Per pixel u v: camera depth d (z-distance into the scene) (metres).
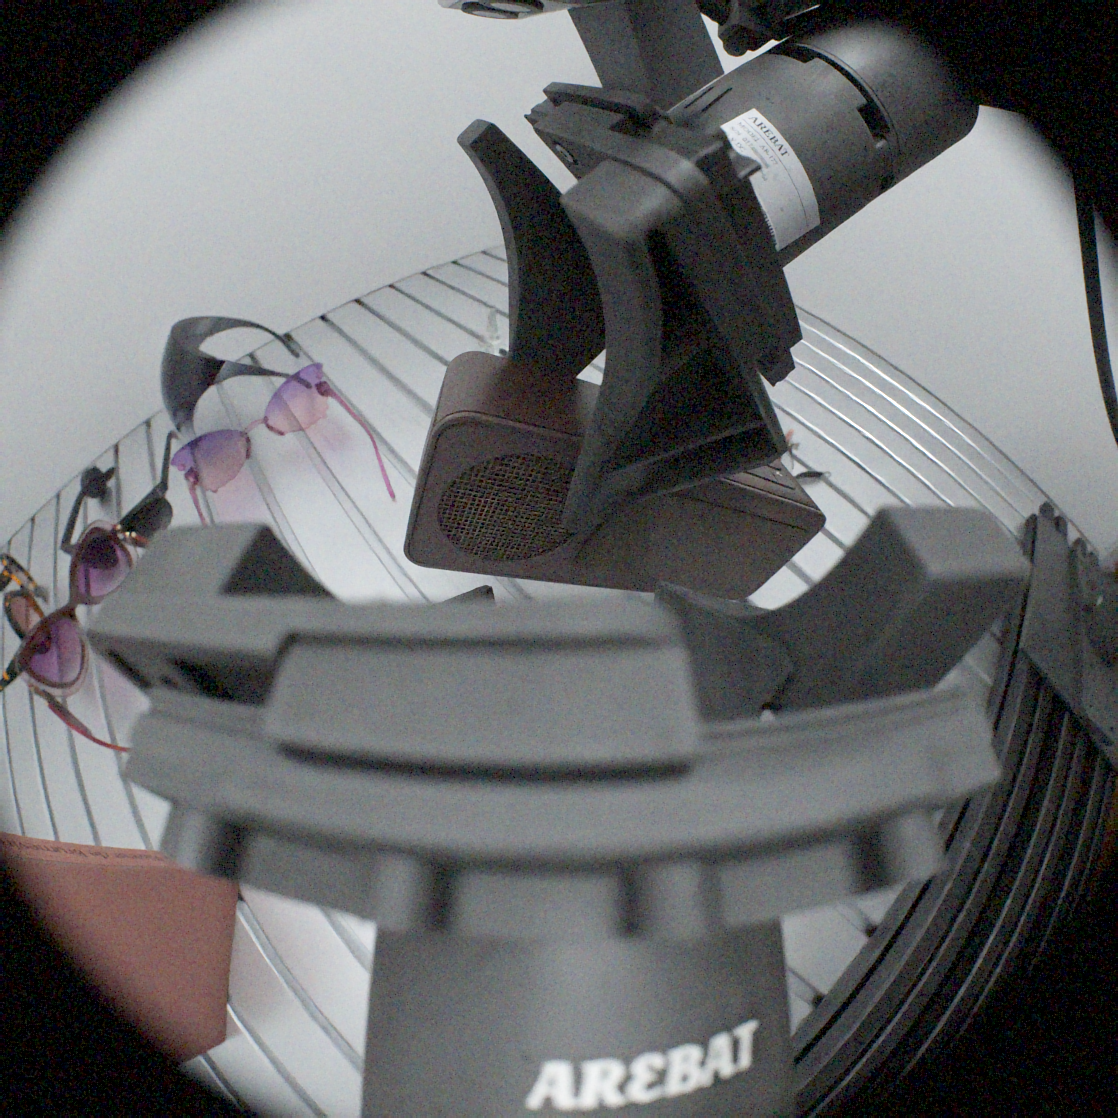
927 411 0.426
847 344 0.491
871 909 0.174
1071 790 0.156
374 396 0.397
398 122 0.368
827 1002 0.141
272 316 0.450
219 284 0.372
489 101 0.408
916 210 0.324
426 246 0.531
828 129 0.066
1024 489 0.367
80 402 0.316
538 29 0.346
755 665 0.071
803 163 0.073
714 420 0.119
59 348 0.262
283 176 0.334
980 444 0.403
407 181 0.439
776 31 0.058
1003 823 0.158
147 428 0.400
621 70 0.063
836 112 0.063
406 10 0.251
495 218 0.565
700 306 0.075
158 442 0.376
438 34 0.296
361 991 0.155
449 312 0.484
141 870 0.113
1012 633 0.257
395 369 0.421
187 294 0.350
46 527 0.313
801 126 0.067
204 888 0.149
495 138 0.095
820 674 0.052
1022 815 0.174
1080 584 0.230
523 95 0.425
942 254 0.333
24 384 0.246
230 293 0.389
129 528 0.275
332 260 0.455
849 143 0.067
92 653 0.246
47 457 0.310
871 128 0.068
